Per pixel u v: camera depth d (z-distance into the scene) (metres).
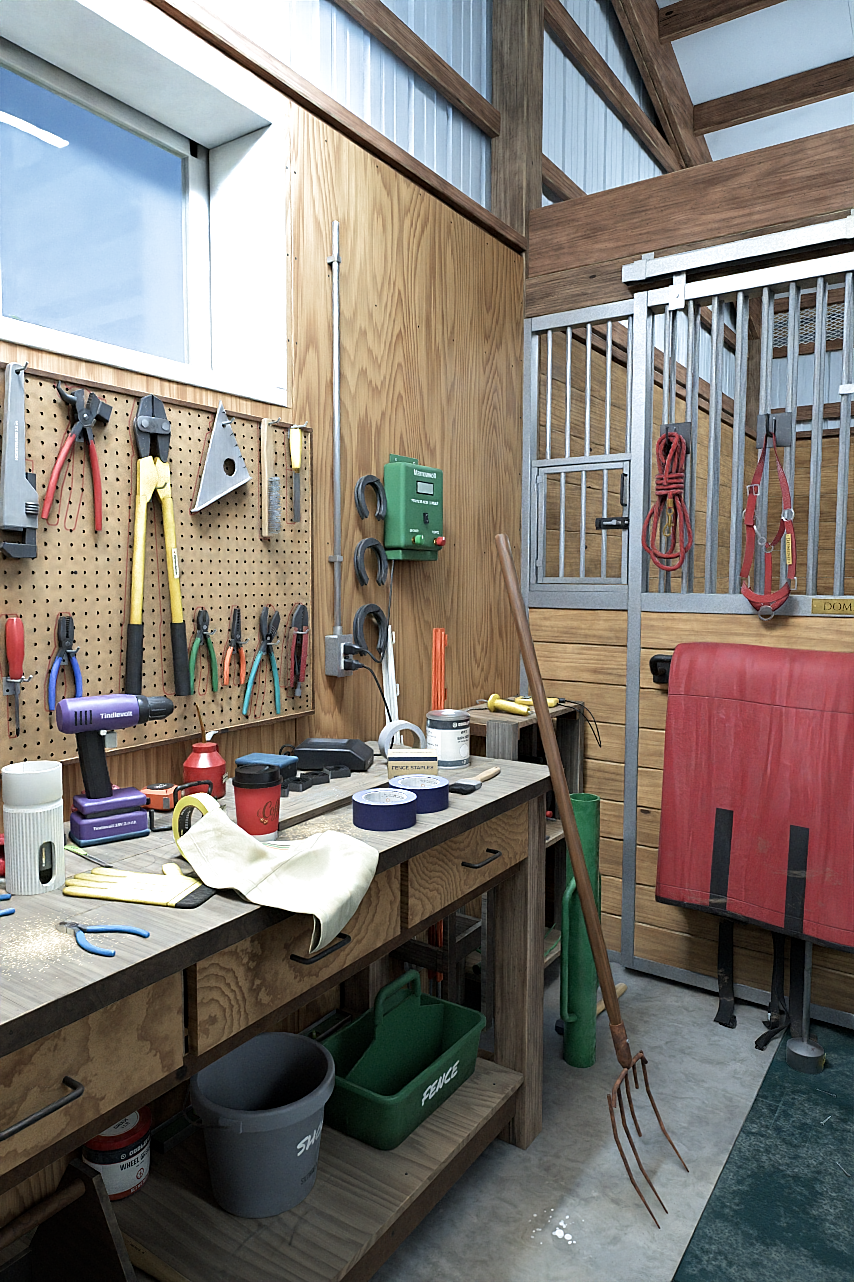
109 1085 1.011
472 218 2.697
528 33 2.930
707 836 2.458
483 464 2.802
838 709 2.260
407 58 2.550
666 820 2.517
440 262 2.538
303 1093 1.701
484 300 2.762
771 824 2.337
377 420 2.315
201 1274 1.405
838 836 2.235
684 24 3.998
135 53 1.679
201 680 1.804
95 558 1.606
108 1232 1.237
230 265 2.039
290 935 1.267
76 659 1.554
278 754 2.047
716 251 2.547
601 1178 1.894
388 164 2.332
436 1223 1.762
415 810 1.550
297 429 1.974
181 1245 1.465
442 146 2.838
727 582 5.452
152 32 1.657
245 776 1.423
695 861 2.475
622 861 2.914
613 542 3.787
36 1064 0.930
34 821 1.200
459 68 2.904
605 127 3.972
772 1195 1.844
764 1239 1.722
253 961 1.204
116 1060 1.018
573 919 2.297
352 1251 1.453
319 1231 1.497
